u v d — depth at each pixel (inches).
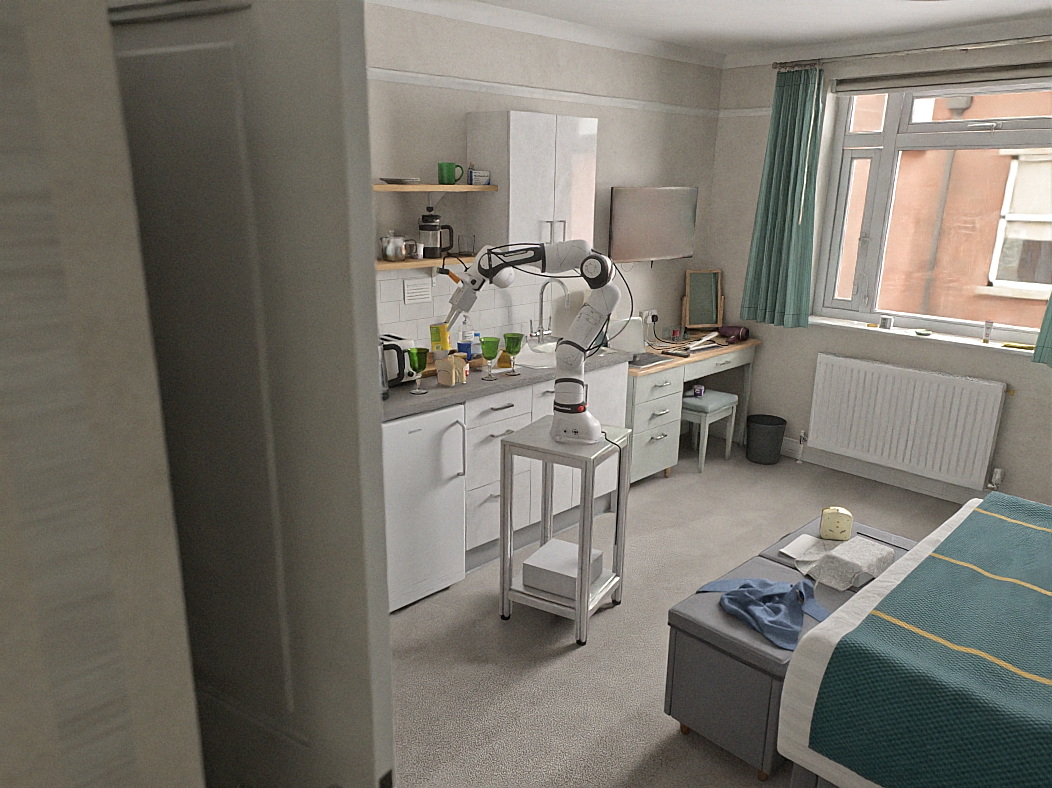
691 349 187.44
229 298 34.14
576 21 154.19
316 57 28.24
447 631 123.83
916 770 68.23
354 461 32.18
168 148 33.95
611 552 150.57
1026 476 166.63
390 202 137.45
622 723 103.89
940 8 140.18
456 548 134.22
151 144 34.50
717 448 209.31
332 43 27.70
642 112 179.87
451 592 135.30
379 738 36.20
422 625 125.37
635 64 174.70
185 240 34.82
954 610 82.89
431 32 136.09
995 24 153.63
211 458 37.66
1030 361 162.08
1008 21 151.81
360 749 36.52
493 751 98.51
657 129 184.98
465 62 142.40
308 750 39.00
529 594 124.16
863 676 72.76
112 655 26.65
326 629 35.81
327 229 29.94
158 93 33.44
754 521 165.31
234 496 37.38
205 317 35.36
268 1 28.83
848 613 83.91
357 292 30.21
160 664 27.92
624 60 171.91
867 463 189.76
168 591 27.53
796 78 179.66
